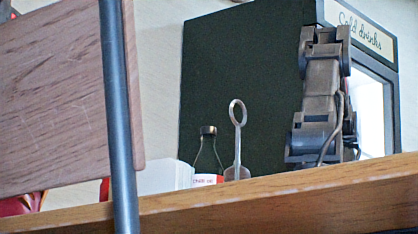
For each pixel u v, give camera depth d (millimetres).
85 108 839
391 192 1188
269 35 3517
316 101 1515
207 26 3717
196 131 3612
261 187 1228
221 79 3603
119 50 814
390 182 1142
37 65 881
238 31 3613
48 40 876
